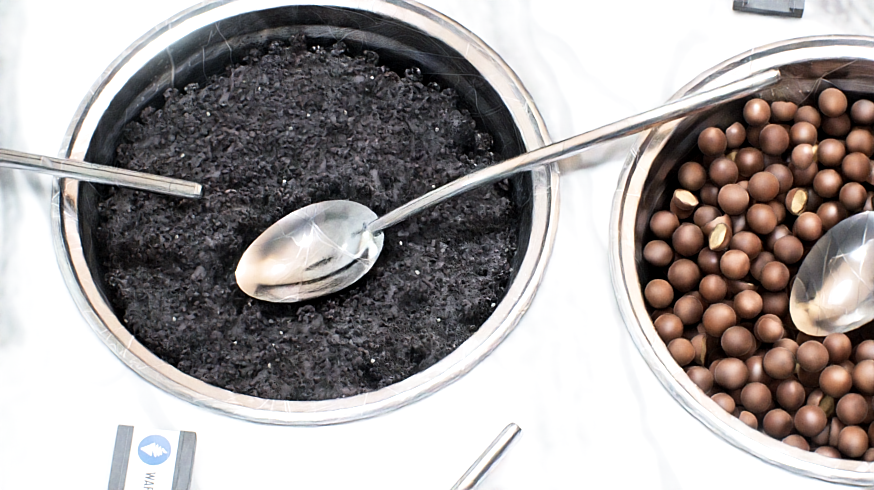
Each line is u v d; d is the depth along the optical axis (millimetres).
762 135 891
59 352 830
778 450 816
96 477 808
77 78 883
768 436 819
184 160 888
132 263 873
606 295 844
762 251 894
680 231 871
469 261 868
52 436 815
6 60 887
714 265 871
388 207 878
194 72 908
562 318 840
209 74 913
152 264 871
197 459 812
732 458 815
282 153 894
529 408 823
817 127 906
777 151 890
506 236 878
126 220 880
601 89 885
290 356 852
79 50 889
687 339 852
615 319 840
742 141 898
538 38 895
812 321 866
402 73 917
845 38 893
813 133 893
